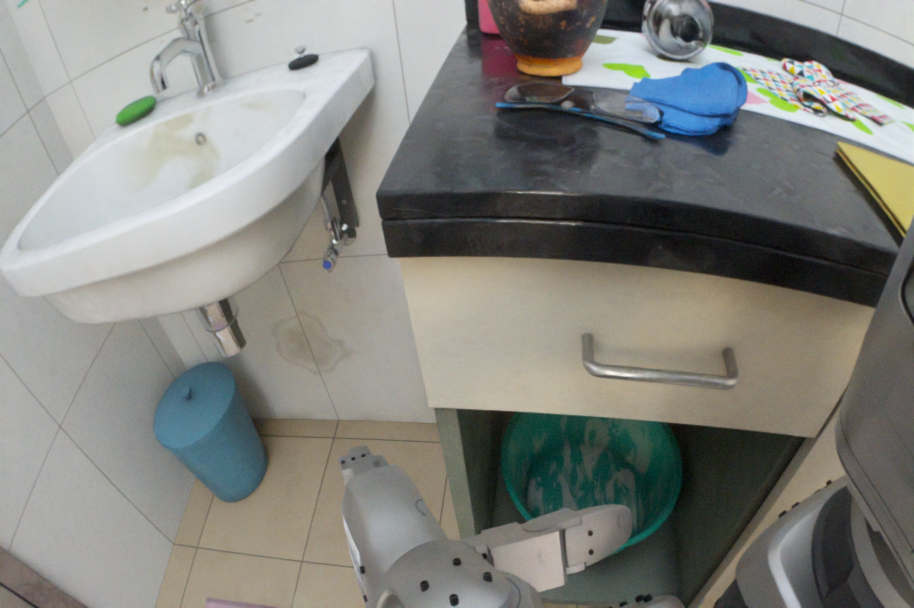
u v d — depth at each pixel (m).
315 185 0.522
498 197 0.291
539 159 0.304
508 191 0.287
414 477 1.171
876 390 0.119
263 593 1.057
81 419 0.790
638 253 0.312
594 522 0.252
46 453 0.704
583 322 0.389
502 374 0.447
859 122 0.374
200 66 0.499
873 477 0.142
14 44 0.407
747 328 0.366
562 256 0.322
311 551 1.099
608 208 0.288
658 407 0.457
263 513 1.149
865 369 0.125
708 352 0.394
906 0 0.345
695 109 0.322
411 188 0.293
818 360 0.377
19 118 0.480
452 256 0.332
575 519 0.248
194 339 1.047
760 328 0.363
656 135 0.314
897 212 0.272
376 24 0.521
